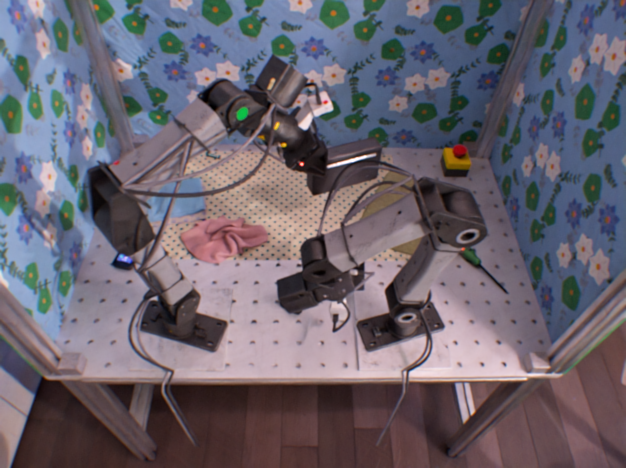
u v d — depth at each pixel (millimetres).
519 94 1250
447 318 1107
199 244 1182
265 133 804
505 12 1137
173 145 673
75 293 1099
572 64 1002
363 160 867
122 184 647
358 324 1063
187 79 1263
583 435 1695
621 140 847
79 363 963
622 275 784
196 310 977
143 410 1461
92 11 1095
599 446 1673
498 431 1693
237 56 1214
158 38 1169
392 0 1110
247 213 1275
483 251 1235
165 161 667
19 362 1576
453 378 1027
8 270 848
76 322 1054
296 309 898
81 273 1134
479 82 1291
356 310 1096
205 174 1358
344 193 1338
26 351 883
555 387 1805
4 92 826
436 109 1359
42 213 963
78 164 1123
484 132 1387
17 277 876
